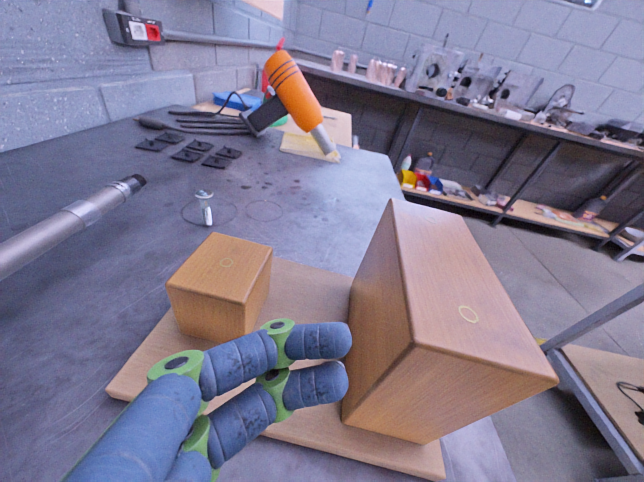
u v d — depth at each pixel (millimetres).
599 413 1021
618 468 1036
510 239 2478
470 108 1868
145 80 627
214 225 344
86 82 488
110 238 287
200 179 432
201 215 355
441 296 126
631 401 1082
